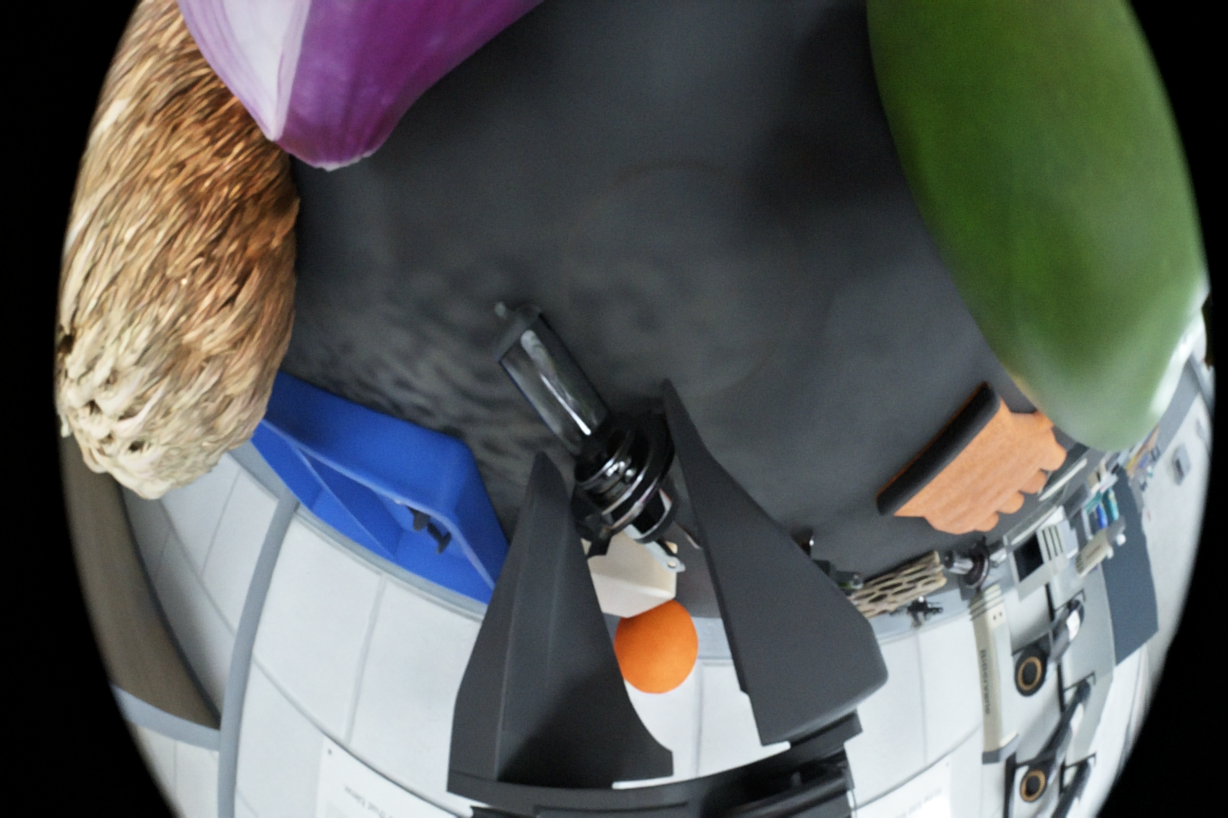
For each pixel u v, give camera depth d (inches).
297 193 2.79
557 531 3.79
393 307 3.98
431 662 10.86
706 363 4.07
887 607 8.44
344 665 9.17
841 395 4.14
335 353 4.78
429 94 2.31
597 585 6.63
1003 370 3.33
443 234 3.27
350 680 8.91
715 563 2.19
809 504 6.05
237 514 10.10
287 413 4.89
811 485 5.60
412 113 2.41
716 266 3.26
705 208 2.91
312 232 3.19
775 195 2.72
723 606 1.98
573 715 2.71
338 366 5.02
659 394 4.49
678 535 7.28
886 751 9.70
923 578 7.81
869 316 3.32
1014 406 3.74
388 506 9.13
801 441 4.82
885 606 8.49
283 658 7.67
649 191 2.87
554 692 2.65
